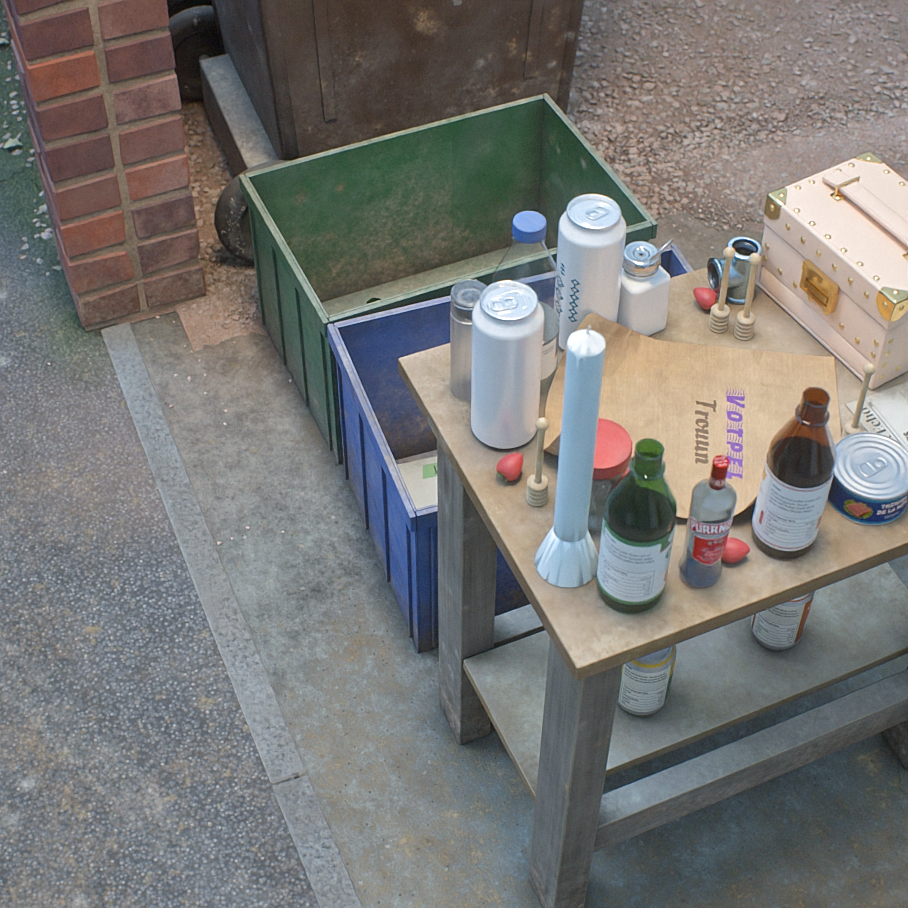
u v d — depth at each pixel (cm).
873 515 146.9
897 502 146.2
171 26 284.7
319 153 238.7
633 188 279.8
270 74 242.0
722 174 282.7
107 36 218.4
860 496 145.5
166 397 246.0
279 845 194.1
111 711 207.4
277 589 220.9
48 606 219.0
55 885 189.9
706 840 194.0
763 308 168.2
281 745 203.6
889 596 194.4
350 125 255.0
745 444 154.9
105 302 253.2
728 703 184.2
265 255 238.7
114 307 254.6
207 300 260.6
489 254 267.3
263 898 189.1
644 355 163.1
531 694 185.4
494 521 148.7
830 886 189.2
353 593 220.4
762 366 162.1
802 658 188.4
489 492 151.0
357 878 191.0
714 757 181.4
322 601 219.5
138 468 236.2
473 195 257.0
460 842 194.3
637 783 179.2
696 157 286.1
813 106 297.4
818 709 185.5
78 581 222.0
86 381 248.7
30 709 207.4
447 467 168.4
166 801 198.2
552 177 255.4
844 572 145.5
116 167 235.7
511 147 253.0
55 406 245.0
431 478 232.5
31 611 218.4
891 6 324.3
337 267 255.6
